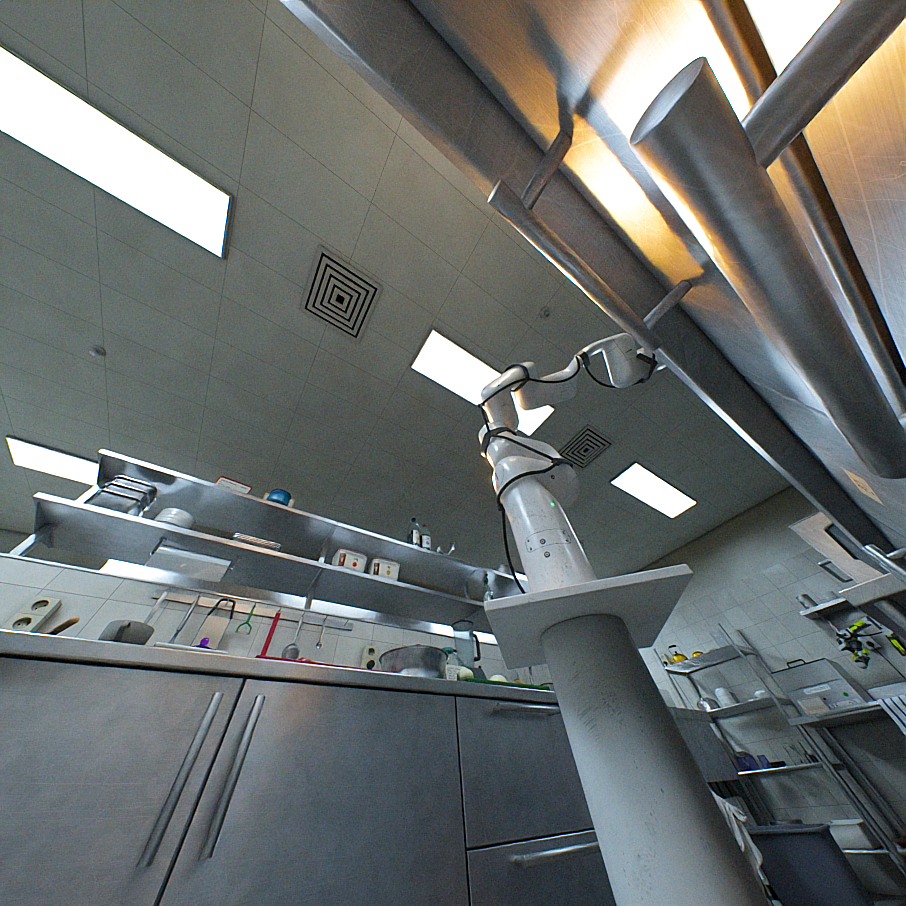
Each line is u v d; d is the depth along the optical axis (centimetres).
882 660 239.9
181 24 116.4
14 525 282.6
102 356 192.1
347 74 126.9
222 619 132.1
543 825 91.8
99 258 160.4
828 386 8.3
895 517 35.0
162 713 66.2
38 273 162.7
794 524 216.0
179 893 53.4
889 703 193.0
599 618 32.7
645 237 18.5
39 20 113.8
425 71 16.3
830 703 228.6
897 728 224.2
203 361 198.4
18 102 124.0
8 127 128.1
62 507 122.6
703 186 5.3
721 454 286.8
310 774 72.2
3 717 55.7
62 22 114.4
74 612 112.1
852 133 7.2
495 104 17.3
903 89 6.0
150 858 51.2
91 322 179.4
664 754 24.3
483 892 74.6
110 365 196.0
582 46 10.1
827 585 277.6
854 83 6.4
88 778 56.2
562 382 79.4
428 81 16.6
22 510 271.3
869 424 9.1
